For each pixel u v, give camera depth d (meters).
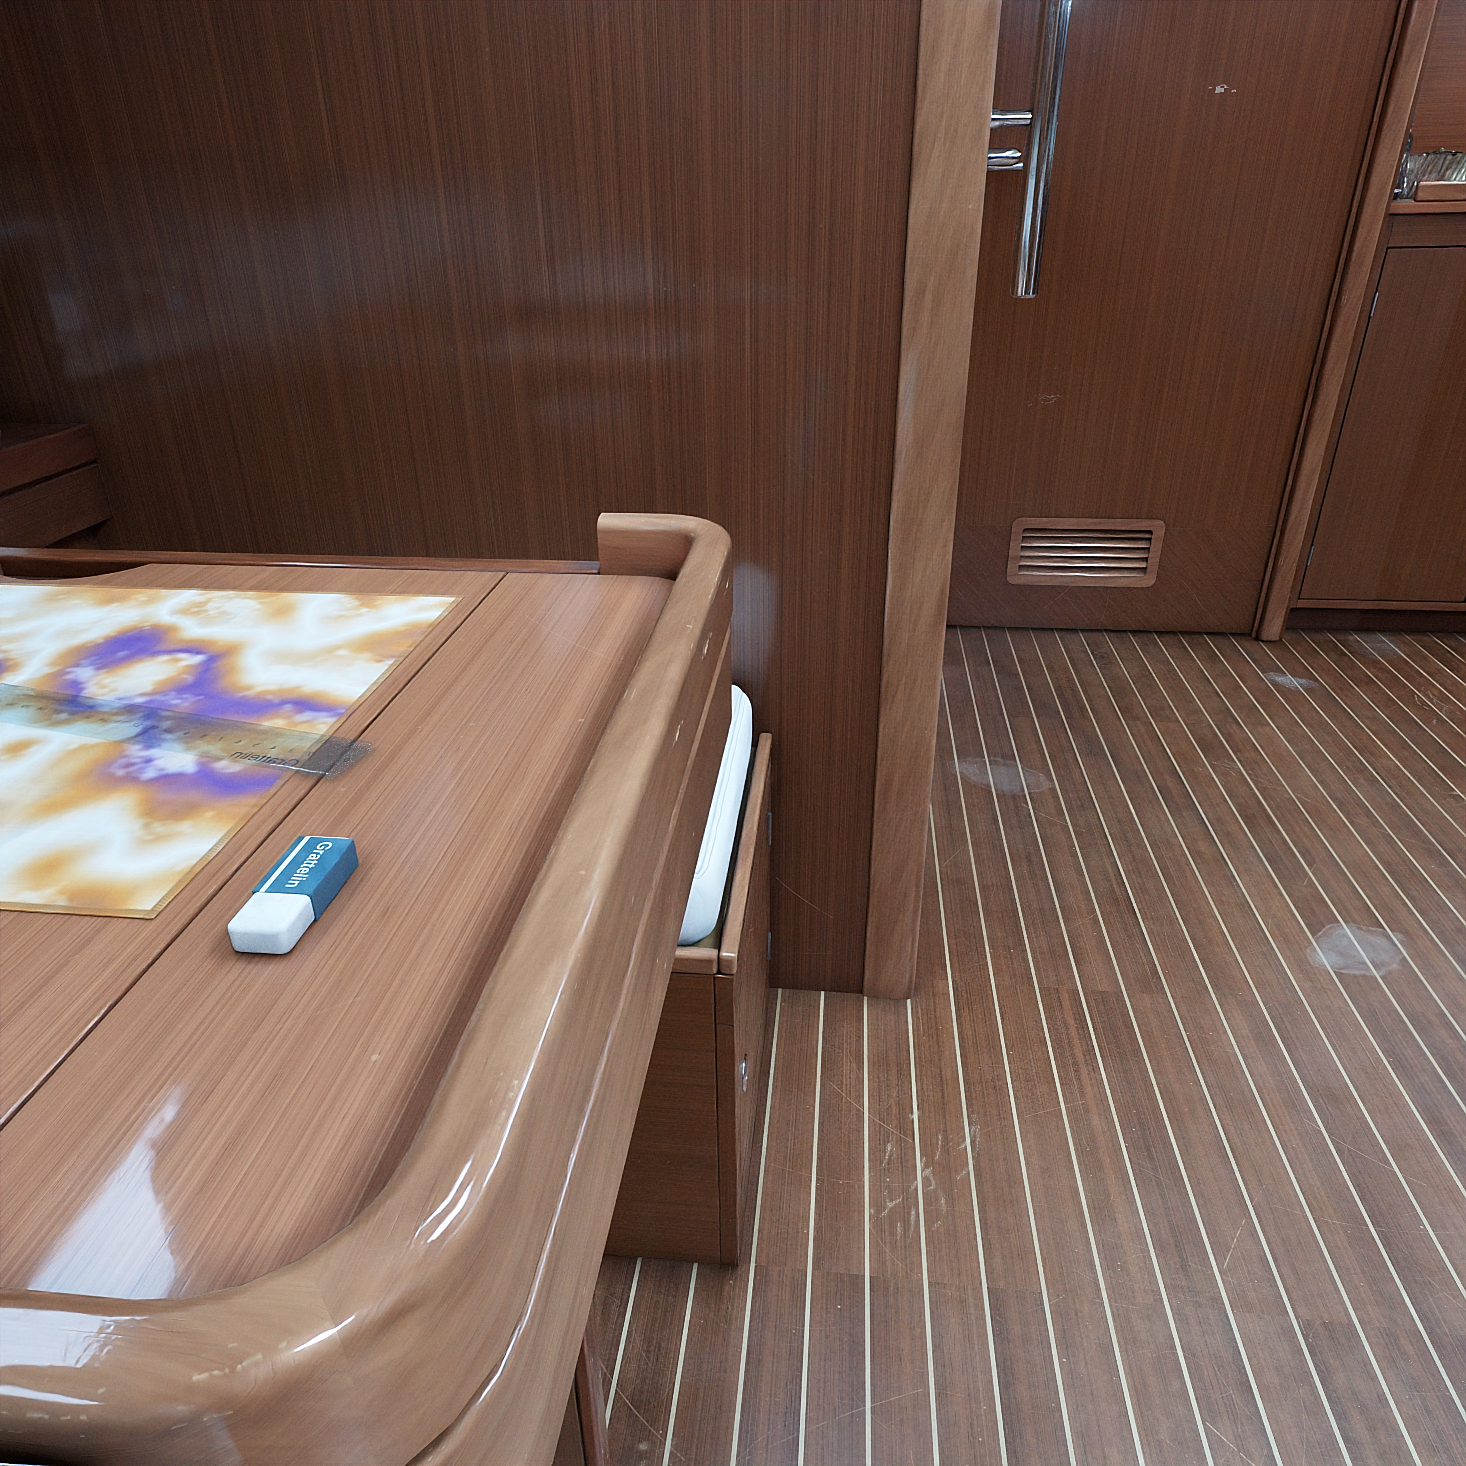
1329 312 2.202
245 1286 0.213
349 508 1.209
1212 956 1.506
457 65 0.995
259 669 0.576
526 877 0.399
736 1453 0.928
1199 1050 1.345
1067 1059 1.334
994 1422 0.948
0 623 0.643
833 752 1.281
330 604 0.664
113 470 1.221
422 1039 0.324
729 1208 1.047
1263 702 2.227
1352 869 1.689
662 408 1.117
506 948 0.307
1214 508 2.421
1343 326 2.190
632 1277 1.077
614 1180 0.368
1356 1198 1.149
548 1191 0.280
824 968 1.434
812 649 1.223
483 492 1.182
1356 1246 1.098
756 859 1.116
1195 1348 1.005
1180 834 1.786
